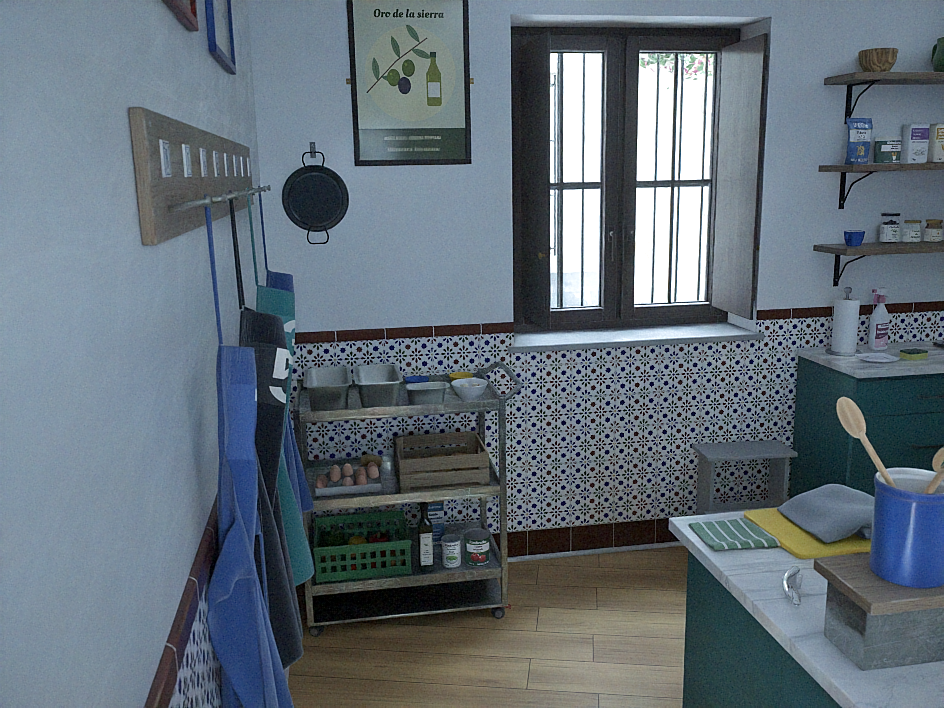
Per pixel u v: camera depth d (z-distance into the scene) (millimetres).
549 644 3130
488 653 3079
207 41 1951
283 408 1933
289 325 2302
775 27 3523
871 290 3847
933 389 3475
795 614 1553
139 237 1136
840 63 3602
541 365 3647
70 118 854
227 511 1516
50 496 734
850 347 3652
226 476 1503
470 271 3518
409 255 3461
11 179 684
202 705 1373
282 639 1978
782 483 3707
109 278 970
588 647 3105
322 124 3300
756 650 1674
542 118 3334
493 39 3342
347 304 3460
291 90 3255
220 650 1502
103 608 874
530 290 3628
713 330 3853
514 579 3635
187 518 1371
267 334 1896
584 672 2951
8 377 655
